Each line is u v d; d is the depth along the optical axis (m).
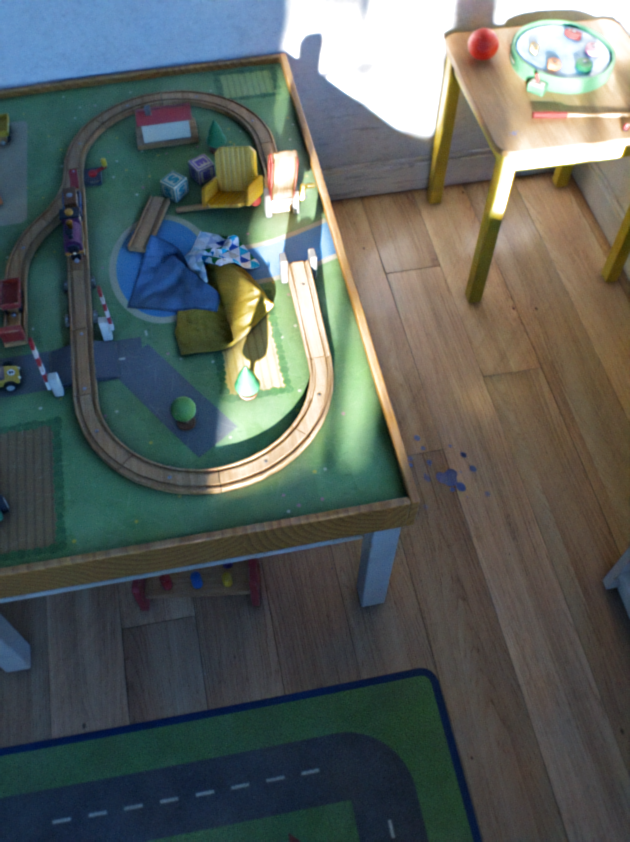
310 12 1.857
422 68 2.042
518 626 1.673
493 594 1.710
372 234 2.269
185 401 1.329
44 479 1.322
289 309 1.513
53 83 1.853
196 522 1.282
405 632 1.667
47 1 1.714
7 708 1.580
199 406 1.398
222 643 1.653
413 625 1.675
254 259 1.577
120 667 1.626
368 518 1.298
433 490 1.841
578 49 1.853
